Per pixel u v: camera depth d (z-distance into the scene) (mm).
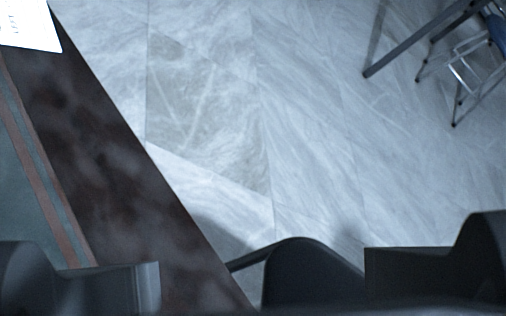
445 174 3156
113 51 2028
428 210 2854
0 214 549
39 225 569
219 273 710
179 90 2144
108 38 2043
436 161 3161
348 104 2855
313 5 3134
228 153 2146
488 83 4339
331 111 2727
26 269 96
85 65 736
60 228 582
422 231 2726
